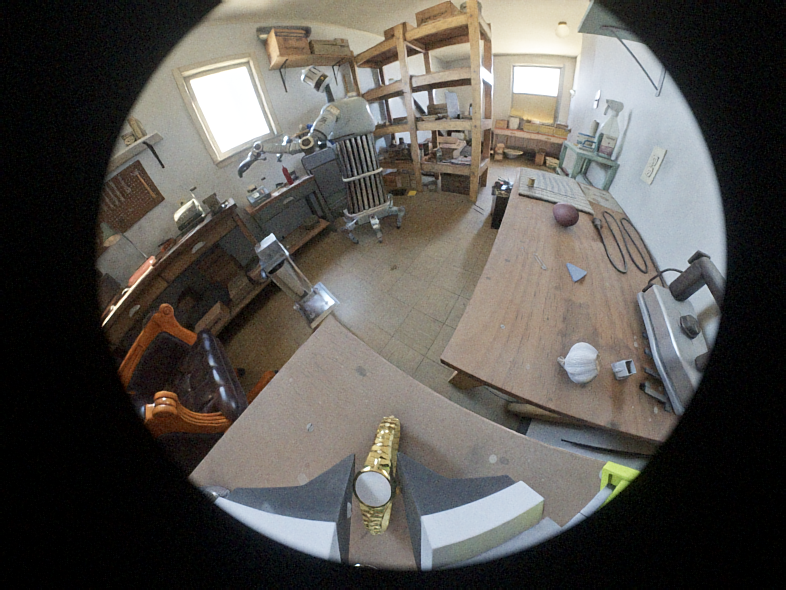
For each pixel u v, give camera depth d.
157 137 0.371
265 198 1.132
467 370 0.178
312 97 1.313
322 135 0.817
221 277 1.043
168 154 0.513
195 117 0.568
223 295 0.957
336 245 1.680
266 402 0.088
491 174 2.615
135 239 0.436
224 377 0.387
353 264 1.440
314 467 0.058
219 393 0.317
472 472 0.054
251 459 0.052
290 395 0.095
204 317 0.784
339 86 1.475
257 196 1.082
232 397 0.338
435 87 1.592
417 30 0.890
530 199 0.446
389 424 0.070
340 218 2.101
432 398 0.092
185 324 0.853
